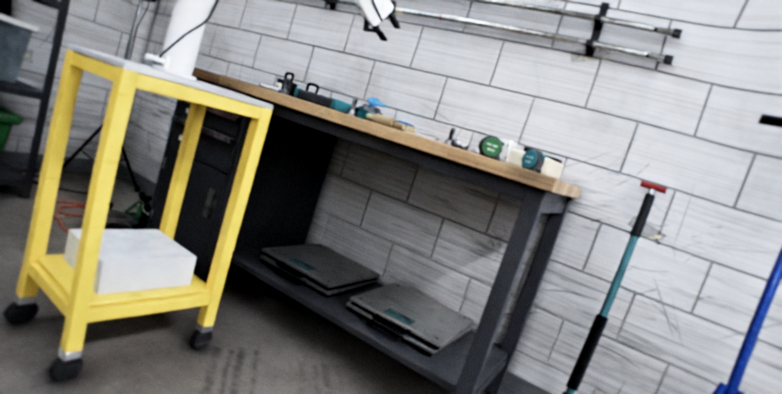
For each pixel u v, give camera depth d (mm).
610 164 1713
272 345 1693
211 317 1504
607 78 1727
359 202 2240
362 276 1962
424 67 2097
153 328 1540
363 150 2239
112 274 1230
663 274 1611
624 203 1685
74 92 1234
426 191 2069
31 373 1148
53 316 1397
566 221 1781
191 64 1309
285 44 2506
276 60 2533
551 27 1833
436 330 1634
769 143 1471
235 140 1799
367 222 2213
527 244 1271
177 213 1646
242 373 1463
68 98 1226
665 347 1595
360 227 2240
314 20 2415
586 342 1539
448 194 2018
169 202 1624
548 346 1794
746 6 1517
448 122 2031
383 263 2162
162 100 3010
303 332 1866
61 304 1151
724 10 1544
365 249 2213
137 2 2968
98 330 1411
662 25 1636
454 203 2003
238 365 1499
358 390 1579
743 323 1485
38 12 2533
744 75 1509
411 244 2096
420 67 2107
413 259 2088
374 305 1682
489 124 1941
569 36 1752
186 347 1499
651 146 1647
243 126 1781
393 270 2135
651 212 1640
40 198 1252
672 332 1587
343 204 2285
